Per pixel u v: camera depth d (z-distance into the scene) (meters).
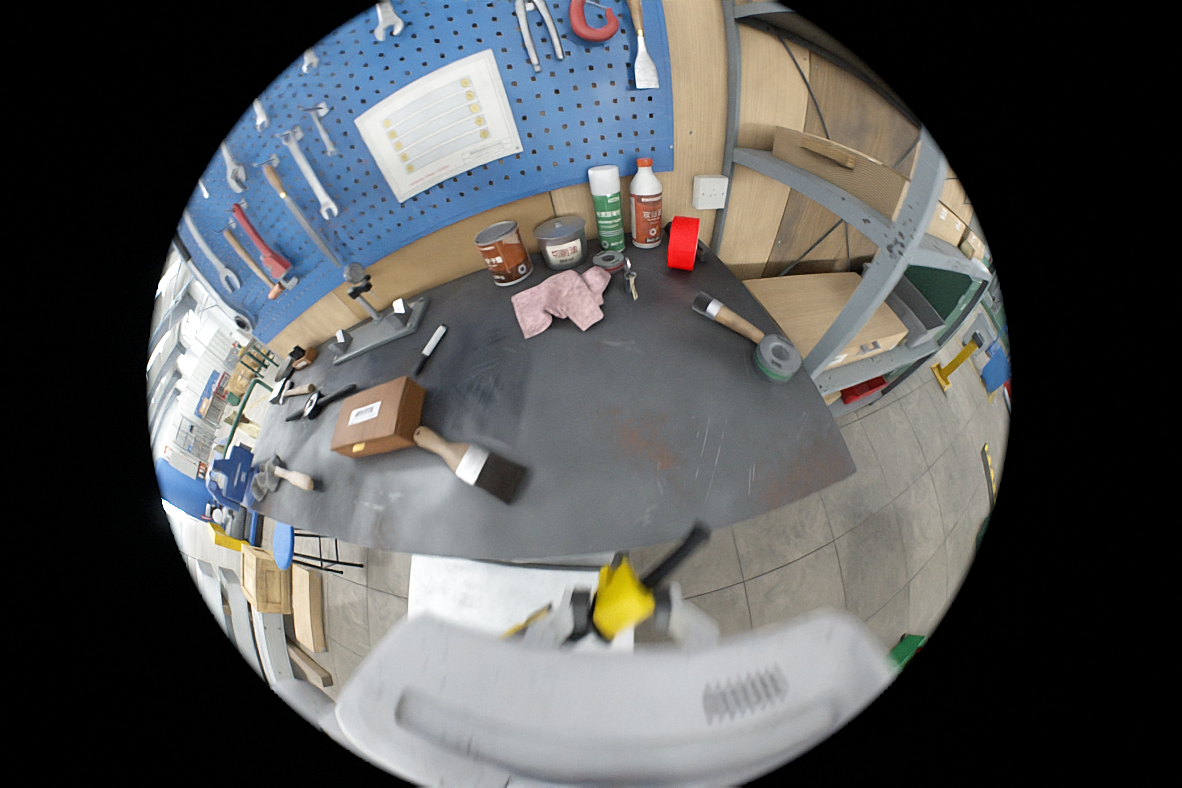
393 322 0.518
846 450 0.226
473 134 0.333
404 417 0.349
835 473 0.217
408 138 0.299
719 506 0.241
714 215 0.556
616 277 0.490
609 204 0.441
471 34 0.154
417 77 0.200
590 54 0.224
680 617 0.083
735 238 0.617
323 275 0.504
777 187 0.460
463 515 0.289
